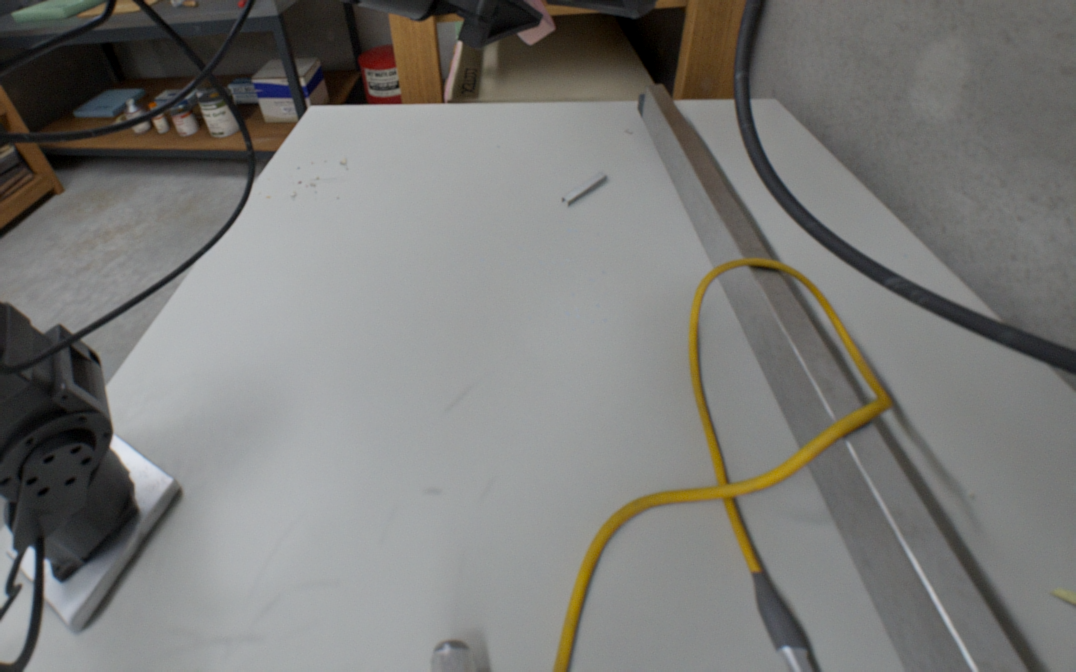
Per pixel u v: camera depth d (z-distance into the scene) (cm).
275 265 54.8
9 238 212.2
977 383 33.7
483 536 30.5
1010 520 27.4
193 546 32.5
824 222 48.0
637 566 28.2
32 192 225.0
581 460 33.3
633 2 27.5
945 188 44.0
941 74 44.1
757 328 36.8
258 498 34.4
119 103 271.1
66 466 27.4
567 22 139.5
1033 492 28.3
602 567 28.4
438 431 36.4
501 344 41.9
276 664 27.0
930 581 22.0
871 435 27.2
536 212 55.7
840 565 26.9
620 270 46.8
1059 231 34.8
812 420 30.1
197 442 38.6
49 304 172.0
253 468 36.2
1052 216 35.3
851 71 55.8
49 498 27.3
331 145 76.5
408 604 28.3
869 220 47.3
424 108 82.6
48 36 207.2
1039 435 30.6
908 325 37.9
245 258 56.6
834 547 27.6
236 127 227.9
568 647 25.4
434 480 33.7
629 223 51.9
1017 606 24.7
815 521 28.7
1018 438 30.6
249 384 42.3
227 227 32.5
